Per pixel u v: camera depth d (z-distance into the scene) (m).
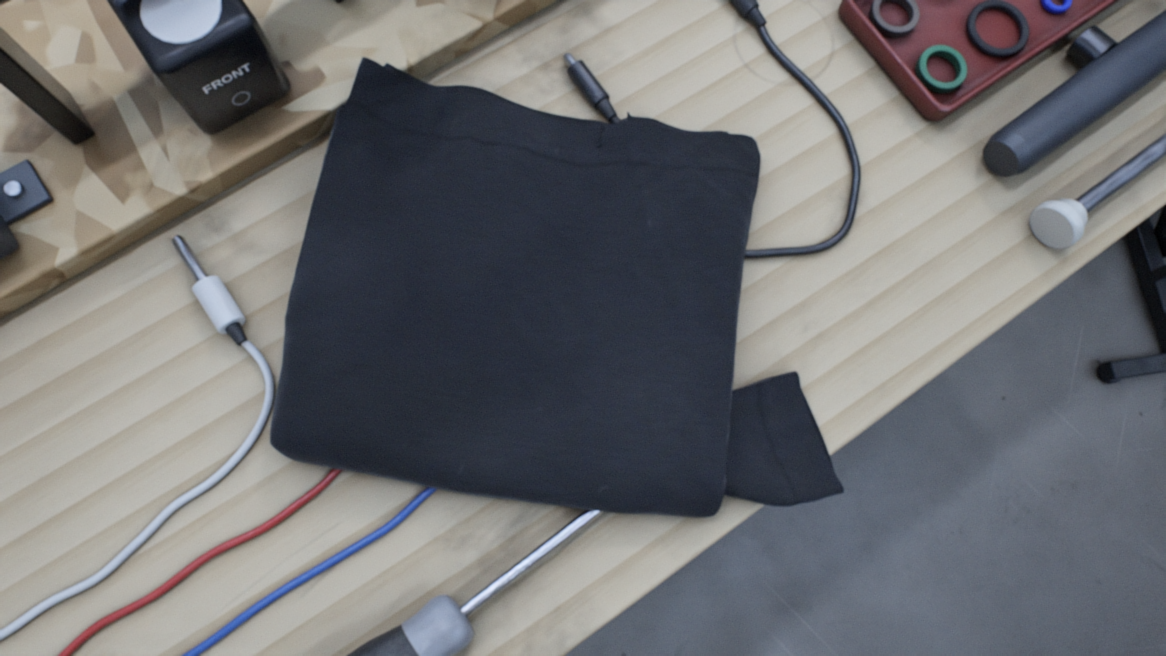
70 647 0.348
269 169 0.408
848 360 0.403
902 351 0.406
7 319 0.382
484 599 0.354
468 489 0.362
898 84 0.436
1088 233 0.427
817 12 0.449
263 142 0.392
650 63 0.435
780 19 0.446
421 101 0.412
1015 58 0.445
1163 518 1.274
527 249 0.395
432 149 0.406
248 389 0.382
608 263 0.395
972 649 1.210
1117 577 1.248
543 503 0.368
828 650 1.197
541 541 0.374
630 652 1.179
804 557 1.226
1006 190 0.430
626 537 0.377
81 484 0.367
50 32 0.398
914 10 0.441
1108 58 0.424
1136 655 1.222
